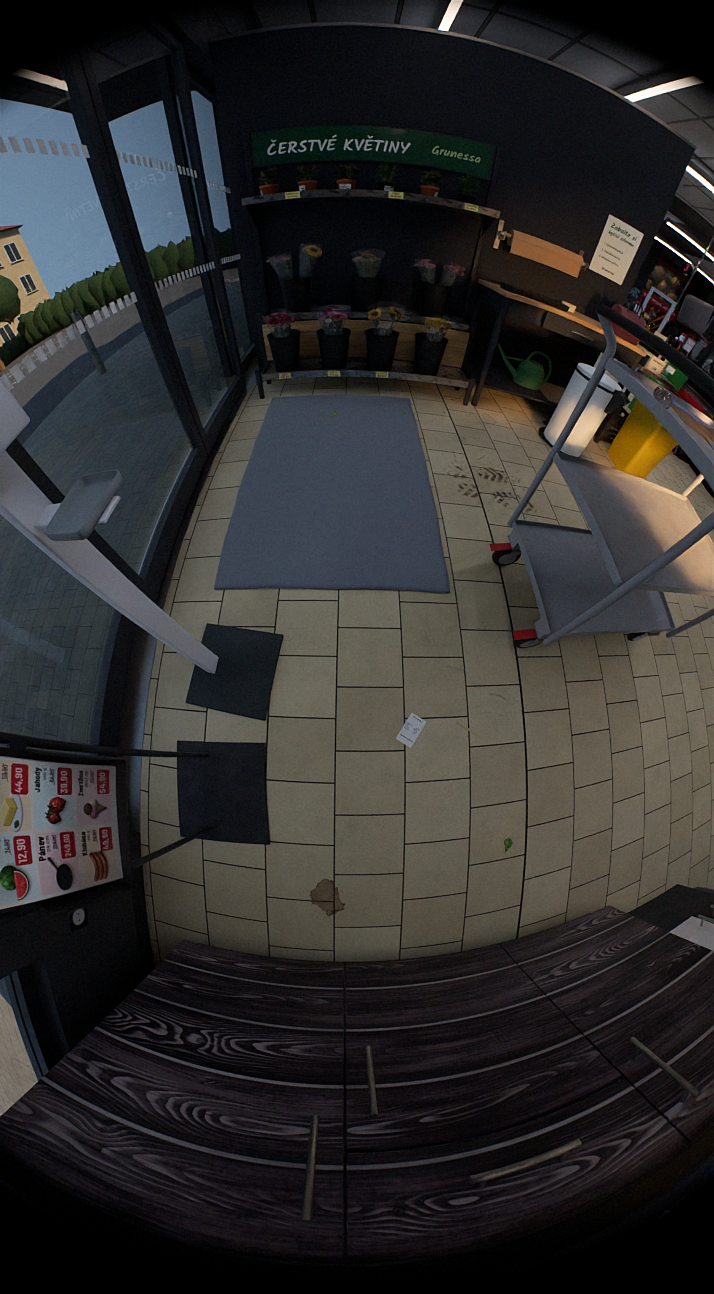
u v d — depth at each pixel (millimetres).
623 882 731
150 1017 273
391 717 996
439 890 791
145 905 718
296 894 786
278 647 1059
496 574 1190
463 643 1086
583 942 499
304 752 954
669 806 826
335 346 1349
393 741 970
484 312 1294
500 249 826
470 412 1643
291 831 864
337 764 943
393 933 735
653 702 1000
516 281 1010
